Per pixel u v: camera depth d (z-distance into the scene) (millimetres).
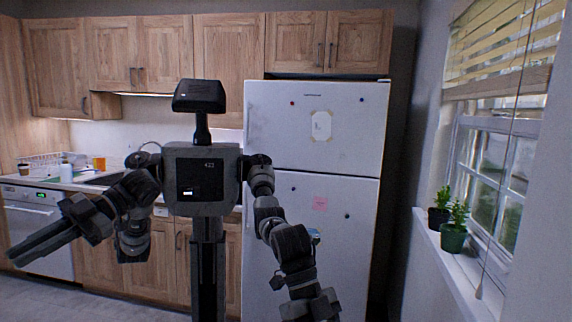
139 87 2191
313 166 1564
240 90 2016
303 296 542
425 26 1710
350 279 1633
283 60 1917
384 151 2179
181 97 1017
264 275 1755
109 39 2177
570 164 476
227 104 2057
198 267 1371
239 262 1936
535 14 634
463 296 742
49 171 2491
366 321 2175
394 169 2186
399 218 2010
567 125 491
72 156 2527
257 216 866
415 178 1619
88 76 2276
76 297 2298
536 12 622
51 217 2231
